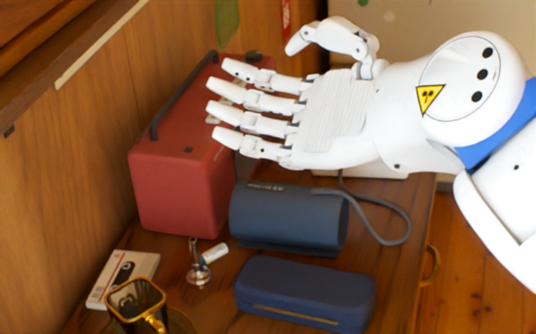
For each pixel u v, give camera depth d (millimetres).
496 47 444
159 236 1002
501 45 443
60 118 851
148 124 983
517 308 1852
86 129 912
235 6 1319
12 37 558
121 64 985
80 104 892
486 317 1838
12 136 761
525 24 1869
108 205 988
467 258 2026
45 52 571
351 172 1070
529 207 407
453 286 1941
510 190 413
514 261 404
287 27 1781
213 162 938
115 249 986
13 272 783
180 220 975
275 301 840
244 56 1146
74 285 916
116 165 1000
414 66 490
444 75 464
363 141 544
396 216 998
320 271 865
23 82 531
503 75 432
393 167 531
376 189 1052
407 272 907
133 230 1017
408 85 485
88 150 922
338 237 911
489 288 1922
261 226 932
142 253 961
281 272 868
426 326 1834
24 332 812
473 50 455
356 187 1059
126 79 1004
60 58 564
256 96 636
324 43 584
